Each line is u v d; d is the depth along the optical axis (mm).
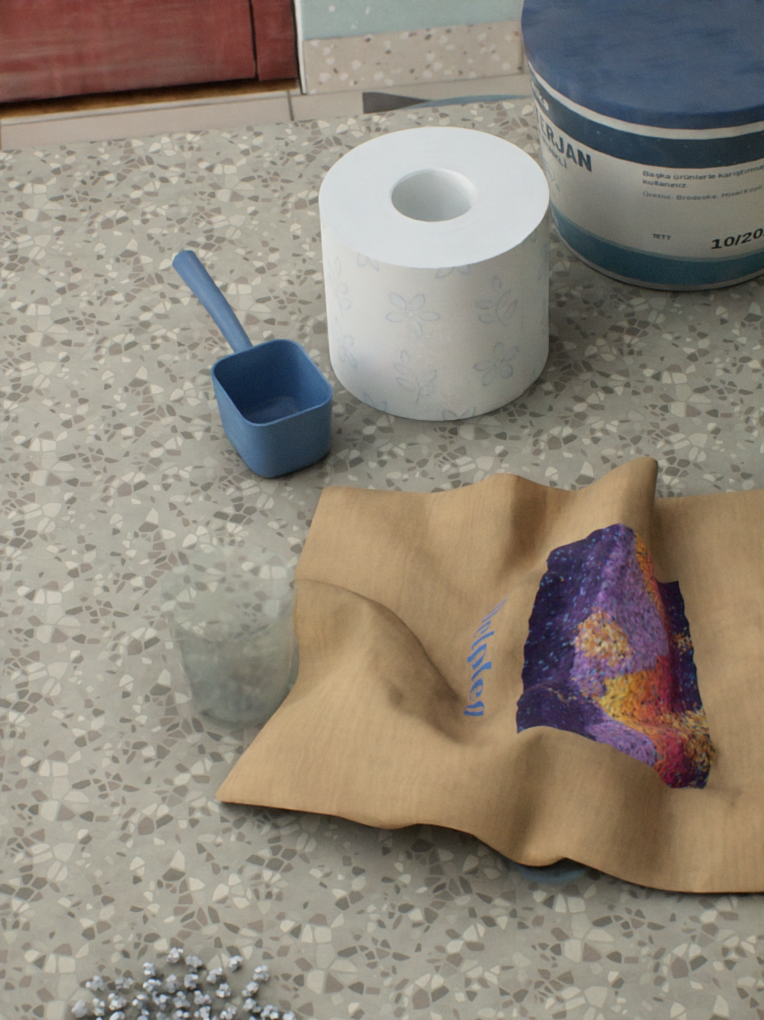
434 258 1250
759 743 1143
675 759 1122
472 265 1248
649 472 1224
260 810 1138
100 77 3050
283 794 1119
